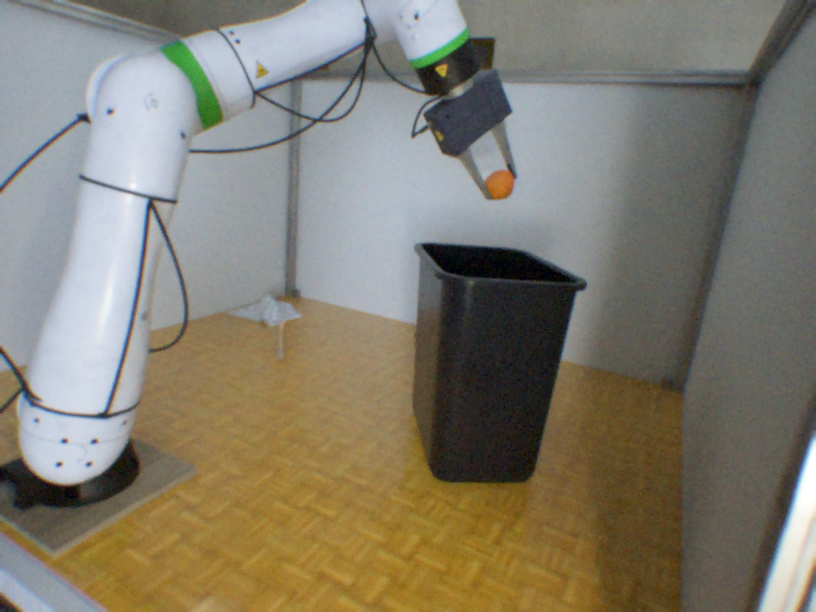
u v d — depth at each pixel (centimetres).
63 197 126.4
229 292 181.0
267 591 67.6
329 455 99.6
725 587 49.3
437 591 70.0
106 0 262.4
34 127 117.9
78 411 59.1
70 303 58.0
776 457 42.1
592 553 79.7
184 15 286.6
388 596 68.5
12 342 122.6
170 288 159.0
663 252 143.1
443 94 84.2
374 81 174.9
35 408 58.8
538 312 85.1
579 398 135.3
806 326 41.8
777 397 45.8
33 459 59.5
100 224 57.0
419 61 80.3
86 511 77.2
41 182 121.4
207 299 172.8
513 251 115.9
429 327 97.3
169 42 139.7
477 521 84.6
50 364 58.0
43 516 75.5
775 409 45.6
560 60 200.3
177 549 73.3
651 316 147.7
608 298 152.3
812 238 45.8
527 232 159.9
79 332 57.9
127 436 65.6
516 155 157.1
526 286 82.0
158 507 81.3
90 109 62.9
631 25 187.0
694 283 141.0
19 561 69.2
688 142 135.5
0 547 71.3
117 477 81.6
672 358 147.1
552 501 91.6
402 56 230.7
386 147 177.4
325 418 113.4
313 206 196.6
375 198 183.2
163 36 138.6
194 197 160.3
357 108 179.9
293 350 150.7
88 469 61.6
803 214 51.1
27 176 118.6
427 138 169.7
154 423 105.3
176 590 66.6
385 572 72.5
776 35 85.6
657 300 146.1
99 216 56.8
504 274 117.4
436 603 68.1
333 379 133.6
